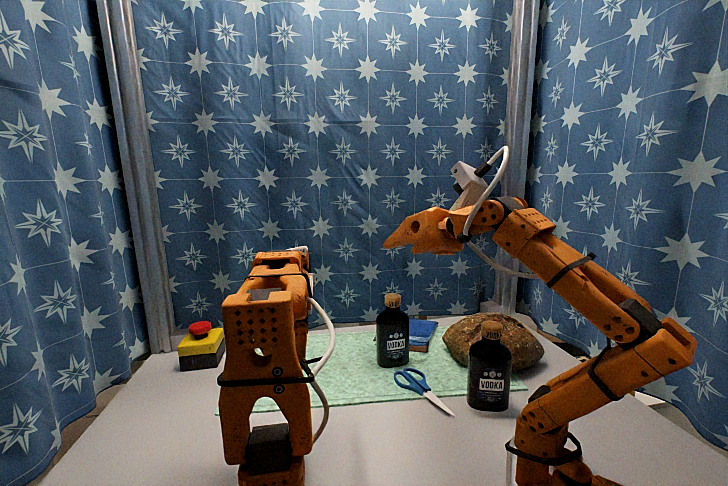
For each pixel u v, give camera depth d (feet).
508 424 1.600
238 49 2.223
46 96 1.572
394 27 2.359
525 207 1.114
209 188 2.356
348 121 2.440
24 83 1.414
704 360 1.523
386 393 1.820
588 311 0.847
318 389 0.880
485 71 2.510
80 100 1.748
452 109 2.553
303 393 0.851
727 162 1.433
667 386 1.729
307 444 0.881
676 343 0.754
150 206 2.112
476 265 2.801
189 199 2.379
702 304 1.553
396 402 1.767
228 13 2.163
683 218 1.591
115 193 2.058
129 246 2.152
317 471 1.357
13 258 1.309
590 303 0.841
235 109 2.281
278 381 0.824
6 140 1.371
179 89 2.228
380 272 2.698
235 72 2.241
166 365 2.149
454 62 2.490
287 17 2.194
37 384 1.378
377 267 2.678
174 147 2.284
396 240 1.307
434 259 2.769
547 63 2.436
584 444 1.475
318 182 2.487
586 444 1.475
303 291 0.927
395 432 1.559
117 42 1.936
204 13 2.132
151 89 2.167
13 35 1.373
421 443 1.493
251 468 0.866
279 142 2.359
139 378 2.012
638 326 0.785
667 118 1.587
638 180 1.740
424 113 2.539
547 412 0.932
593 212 2.112
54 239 1.542
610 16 1.910
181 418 1.669
